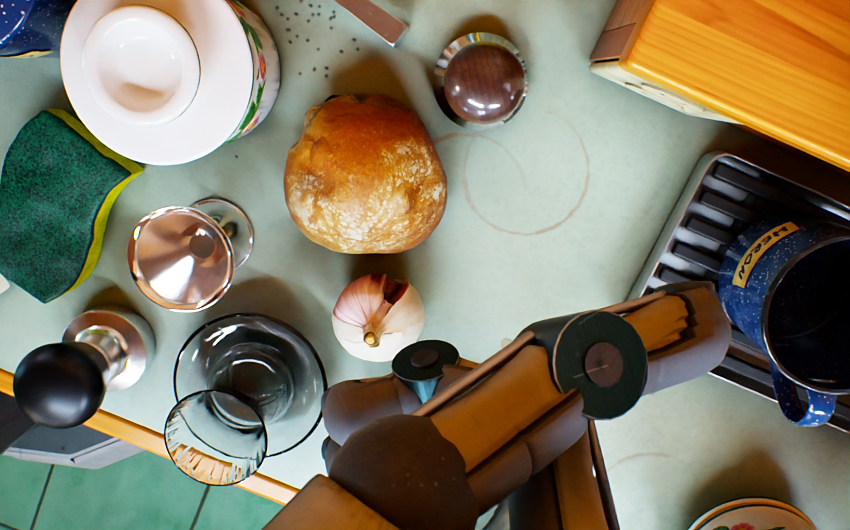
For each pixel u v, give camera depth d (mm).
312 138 439
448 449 104
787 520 485
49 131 461
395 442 103
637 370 116
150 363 516
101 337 488
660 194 481
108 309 500
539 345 118
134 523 1586
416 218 442
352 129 426
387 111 437
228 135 397
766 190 454
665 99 413
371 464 102
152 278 445
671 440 521
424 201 441
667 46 322
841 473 522
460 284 500
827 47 319
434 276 500
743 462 523
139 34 376
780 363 395
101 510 1582
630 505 534
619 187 481
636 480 529
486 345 510
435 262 498
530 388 112
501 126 475
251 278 505
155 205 496
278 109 478
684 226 483
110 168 464
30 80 480
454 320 507
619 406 114
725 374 493
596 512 115
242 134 458
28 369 433
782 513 493
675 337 122
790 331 470
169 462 1549
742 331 454
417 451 102
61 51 389
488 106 382
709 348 122
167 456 539
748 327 419
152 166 490
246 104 393
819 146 329
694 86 325
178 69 379
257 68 410
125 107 375
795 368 423
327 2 461
